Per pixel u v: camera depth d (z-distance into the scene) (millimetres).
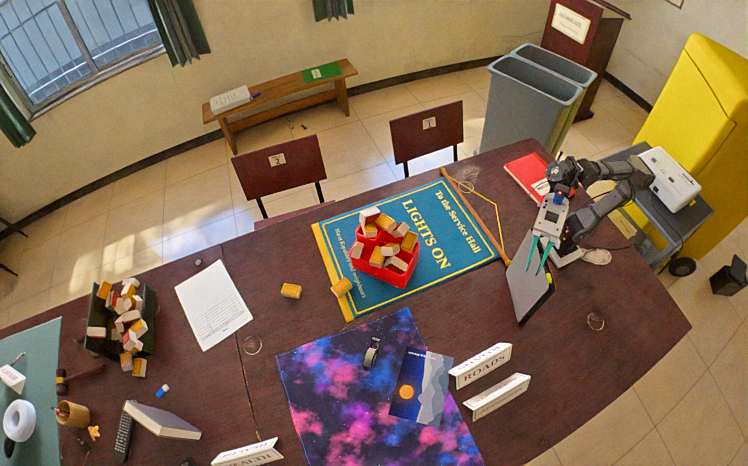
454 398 868
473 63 3291
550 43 2477
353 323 1024
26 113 1798
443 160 2495
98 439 774
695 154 1211
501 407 839
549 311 998
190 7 1850
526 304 912
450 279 1094
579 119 2715
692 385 1338
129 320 920
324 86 2898
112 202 2475
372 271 1088
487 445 780
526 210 1247
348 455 789
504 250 1147
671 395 1337
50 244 2237
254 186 1516
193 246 2147
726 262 1765
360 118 2864
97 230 2294
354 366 941
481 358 883
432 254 1156
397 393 887
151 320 1020
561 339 938
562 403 822
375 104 2982
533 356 917
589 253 1112
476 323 998
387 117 2851
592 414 787
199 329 1023
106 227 2306
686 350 1469
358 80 2984
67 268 2077
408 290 1081
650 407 1328
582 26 2085
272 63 2535
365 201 1316
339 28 2523
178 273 1160
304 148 1479
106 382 898
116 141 2388
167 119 2485
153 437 801
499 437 789
